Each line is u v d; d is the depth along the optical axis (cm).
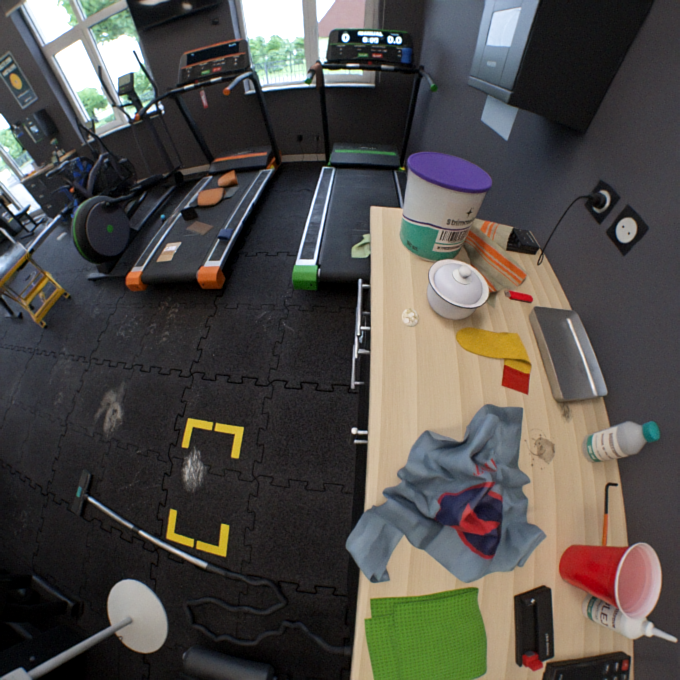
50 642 43.8
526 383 38.9
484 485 24.6
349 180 203.4
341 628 76.1
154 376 137.1
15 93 120.7
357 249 154.7
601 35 17.2
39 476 98.8
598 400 36.5
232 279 173.2
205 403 129.6
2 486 89.9
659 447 22.7
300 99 205.7
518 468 31.8
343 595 84.5
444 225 44.1
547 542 26.0
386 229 58.8
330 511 104.4
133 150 235.7
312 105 211.8
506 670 16.9
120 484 104.4
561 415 35.9
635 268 29.2
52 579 69.5
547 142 46.7
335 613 80.0
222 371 138.9
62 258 212.3
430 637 20.9
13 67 97.9
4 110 130.4
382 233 57.9
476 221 61.6
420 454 34.0
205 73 132.7
